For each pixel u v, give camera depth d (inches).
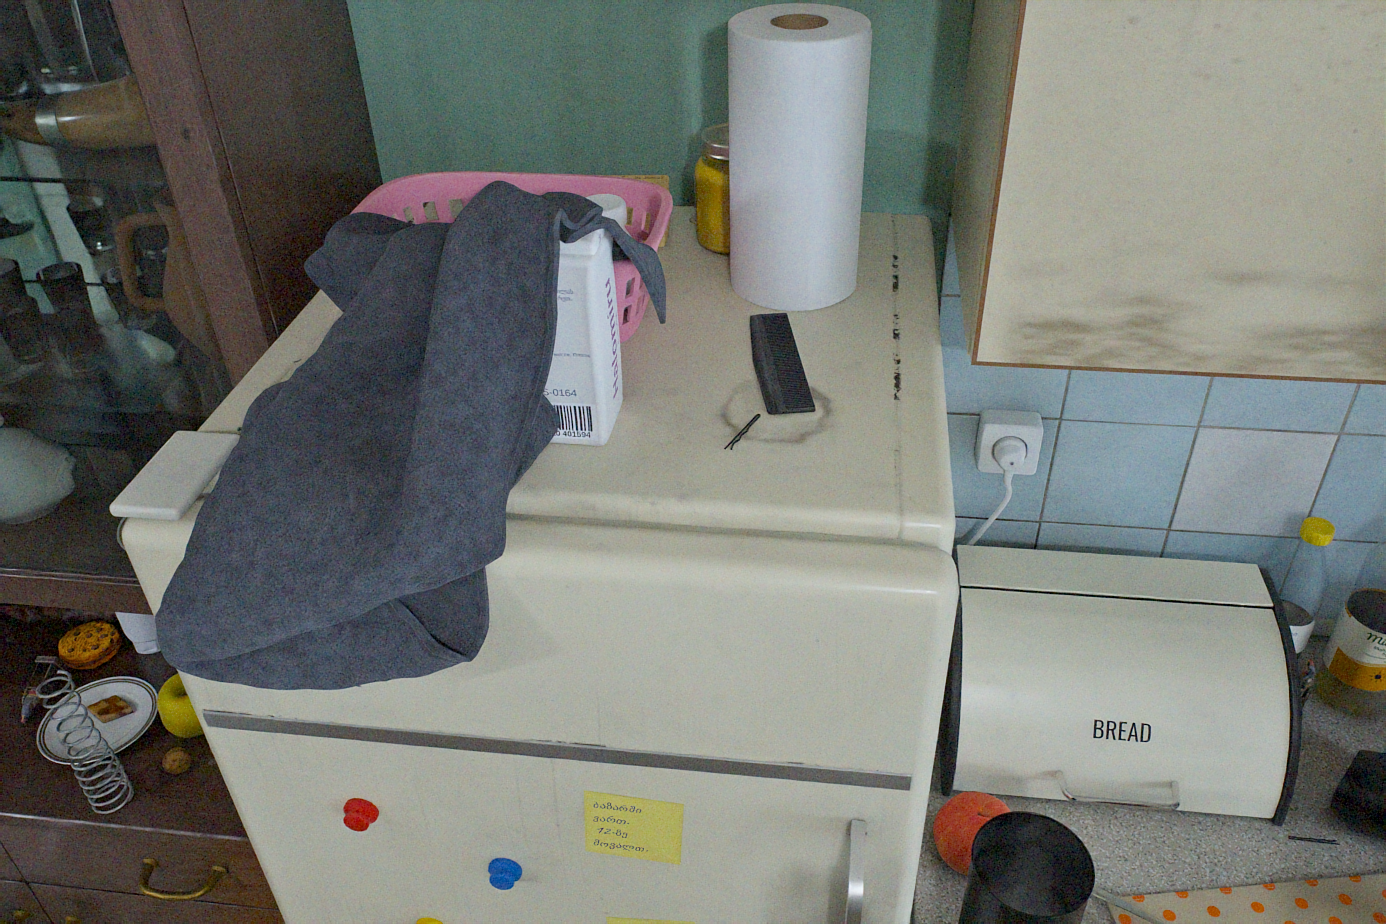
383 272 32.13
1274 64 29.74
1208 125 30.86
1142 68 30.21
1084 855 37.48
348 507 27.75
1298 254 32.67
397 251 32.38
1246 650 46.97
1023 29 30.01
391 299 31.84
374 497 28.07
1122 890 44.77
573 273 28.37
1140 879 45.16
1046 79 30.68
